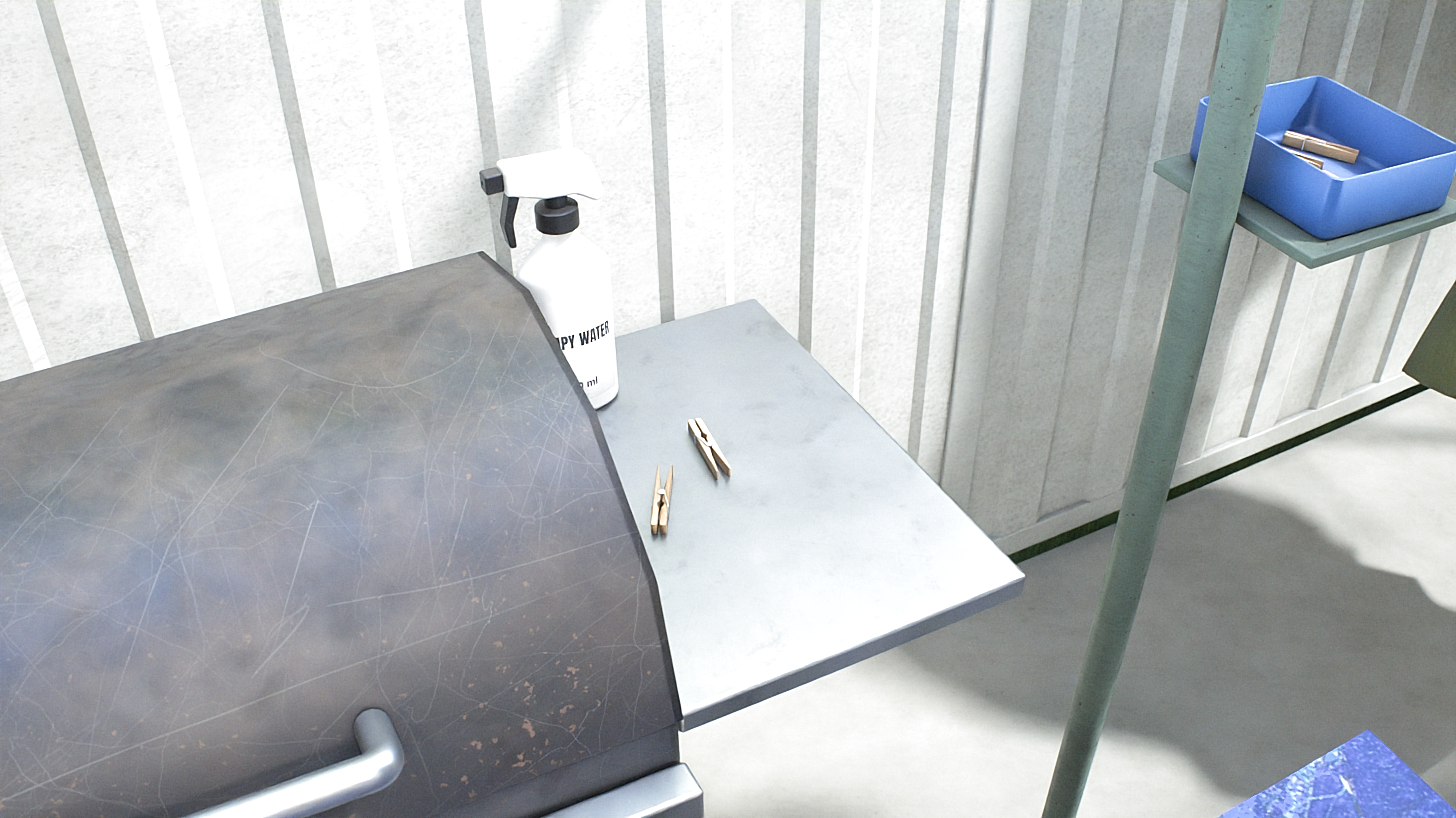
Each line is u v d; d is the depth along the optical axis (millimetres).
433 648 744
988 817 1777
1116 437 2115
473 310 855
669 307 1543
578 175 986
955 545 971
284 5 1137
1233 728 1884
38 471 739
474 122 1301
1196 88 1738
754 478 1038
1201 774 1819
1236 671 1974
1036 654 2019
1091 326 1936
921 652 2029
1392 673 1955
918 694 1961
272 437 772
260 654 715
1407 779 935
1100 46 1614
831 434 1081
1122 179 1786
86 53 1078
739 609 922
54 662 682
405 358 823
